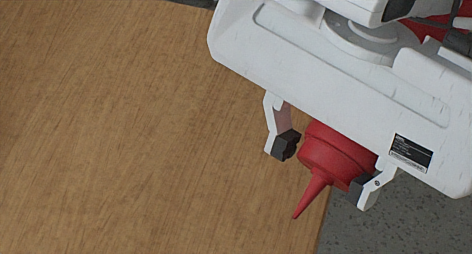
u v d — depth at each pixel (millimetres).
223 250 914
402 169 775
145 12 1077
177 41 1055
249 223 931
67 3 1082
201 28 1067
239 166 967
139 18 1072
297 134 819
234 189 952
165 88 1019
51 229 920
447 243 1911
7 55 1037
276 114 809
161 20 1071
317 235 927
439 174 739
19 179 950
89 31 1059
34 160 963
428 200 1966
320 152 799
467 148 724
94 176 955
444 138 731
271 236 924
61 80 1021
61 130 985
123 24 1067
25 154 967
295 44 774
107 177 955
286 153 816
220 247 915
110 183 951
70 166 961
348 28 751
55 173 956
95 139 980
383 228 1926
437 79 722
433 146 736
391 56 734
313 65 769
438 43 748
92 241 915
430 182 745
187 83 1023
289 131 820
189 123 995
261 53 788
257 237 923
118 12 1076
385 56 733
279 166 969
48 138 979
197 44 1054
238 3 783
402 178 1994
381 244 1905
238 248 915
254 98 1015
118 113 999
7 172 954
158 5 1084
